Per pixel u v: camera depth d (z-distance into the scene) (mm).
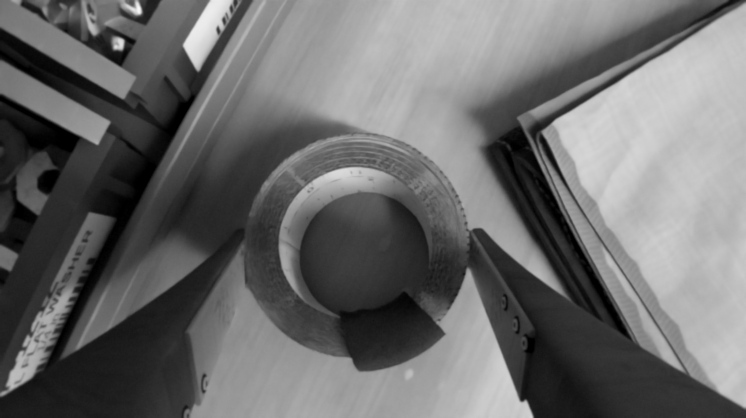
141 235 144
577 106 151
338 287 171
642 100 148
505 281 121
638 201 149
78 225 117
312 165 149
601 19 184
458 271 140
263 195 148
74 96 157
